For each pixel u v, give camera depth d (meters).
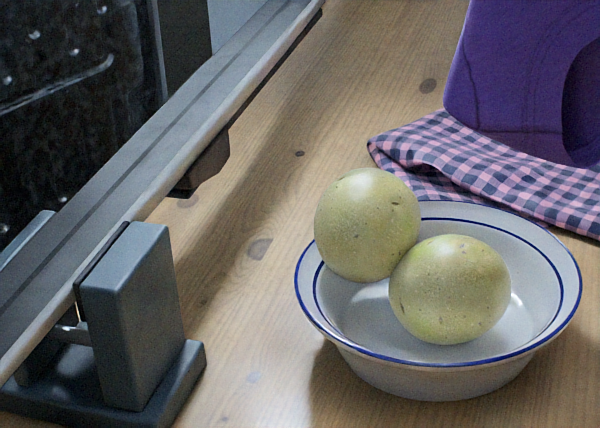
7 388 0.558
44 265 0.508
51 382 0.562
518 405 0.551
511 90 0.497
